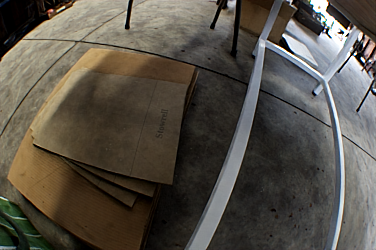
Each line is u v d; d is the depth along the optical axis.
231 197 0.437
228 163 0.345
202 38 0.868
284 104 0.679
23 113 0.460
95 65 0.540
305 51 1.066
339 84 1.039
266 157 0.521
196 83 0.653
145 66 0.561
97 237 0.268
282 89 0.738
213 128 0.552
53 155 0.344
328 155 0.566
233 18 1.186
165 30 0.871
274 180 0.478
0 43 0.750
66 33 0.812
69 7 1.174
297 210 0.423
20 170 0.290
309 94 0.779
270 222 0.400
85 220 0.282
